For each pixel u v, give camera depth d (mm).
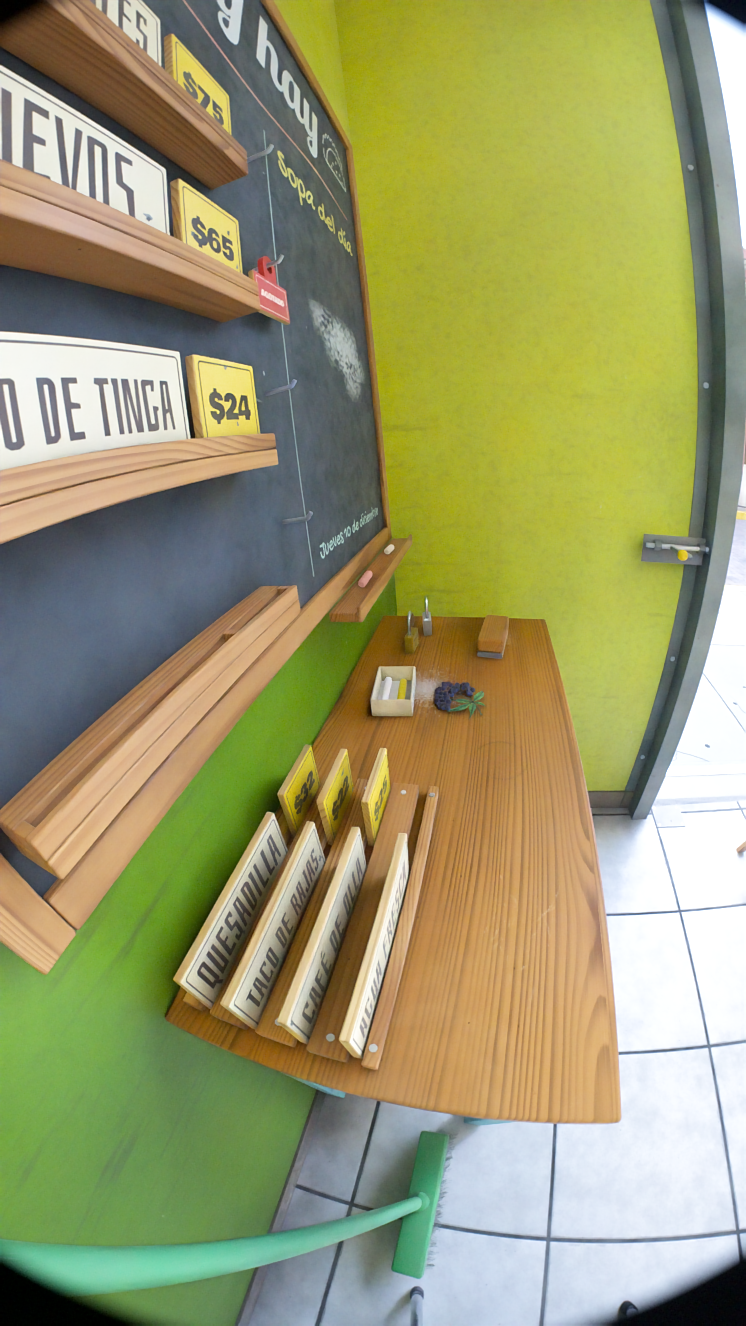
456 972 281
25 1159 95
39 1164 100
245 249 290
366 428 725
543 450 864
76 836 149
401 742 573
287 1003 213
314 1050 218
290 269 381
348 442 630
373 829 408
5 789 145
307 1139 489
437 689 667
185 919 301
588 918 301
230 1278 193
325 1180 429
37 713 168
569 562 968
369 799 389
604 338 699
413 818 449
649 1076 510
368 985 229
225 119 173
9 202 75
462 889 357
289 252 371
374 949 249
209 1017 249
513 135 501
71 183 99
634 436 783
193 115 138
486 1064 205
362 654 818
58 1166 110
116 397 169
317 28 327
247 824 417
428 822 422
